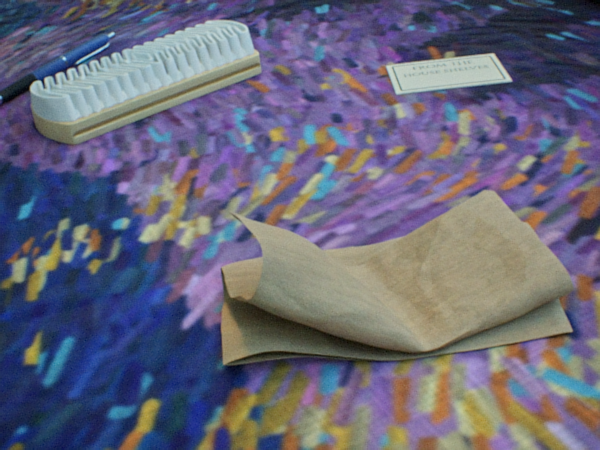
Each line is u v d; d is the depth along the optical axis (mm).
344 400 345
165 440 337
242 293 377
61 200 513
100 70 607
